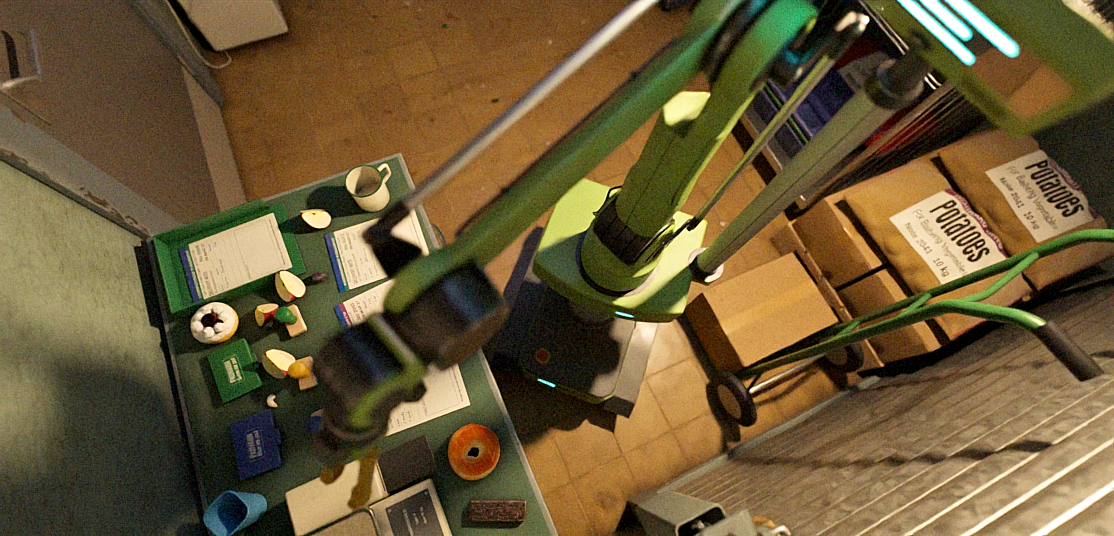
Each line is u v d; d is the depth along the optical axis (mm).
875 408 1432
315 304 1086
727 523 622
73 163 970
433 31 2302
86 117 1116
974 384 1223
